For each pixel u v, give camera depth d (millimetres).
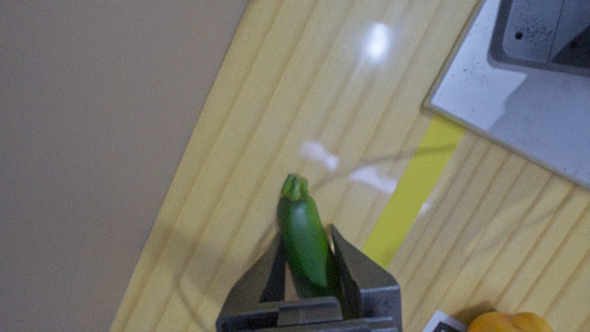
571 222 172
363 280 104
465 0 160
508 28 141
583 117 153
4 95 67
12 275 95
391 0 162
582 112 153
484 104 156
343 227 182
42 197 92
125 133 117
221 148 181
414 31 164
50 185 93
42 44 70
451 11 161
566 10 138
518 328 148
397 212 178
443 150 171
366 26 165
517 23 140
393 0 162
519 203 173
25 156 79
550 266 177
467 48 152
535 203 172
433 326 187
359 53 167
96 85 91
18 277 98
